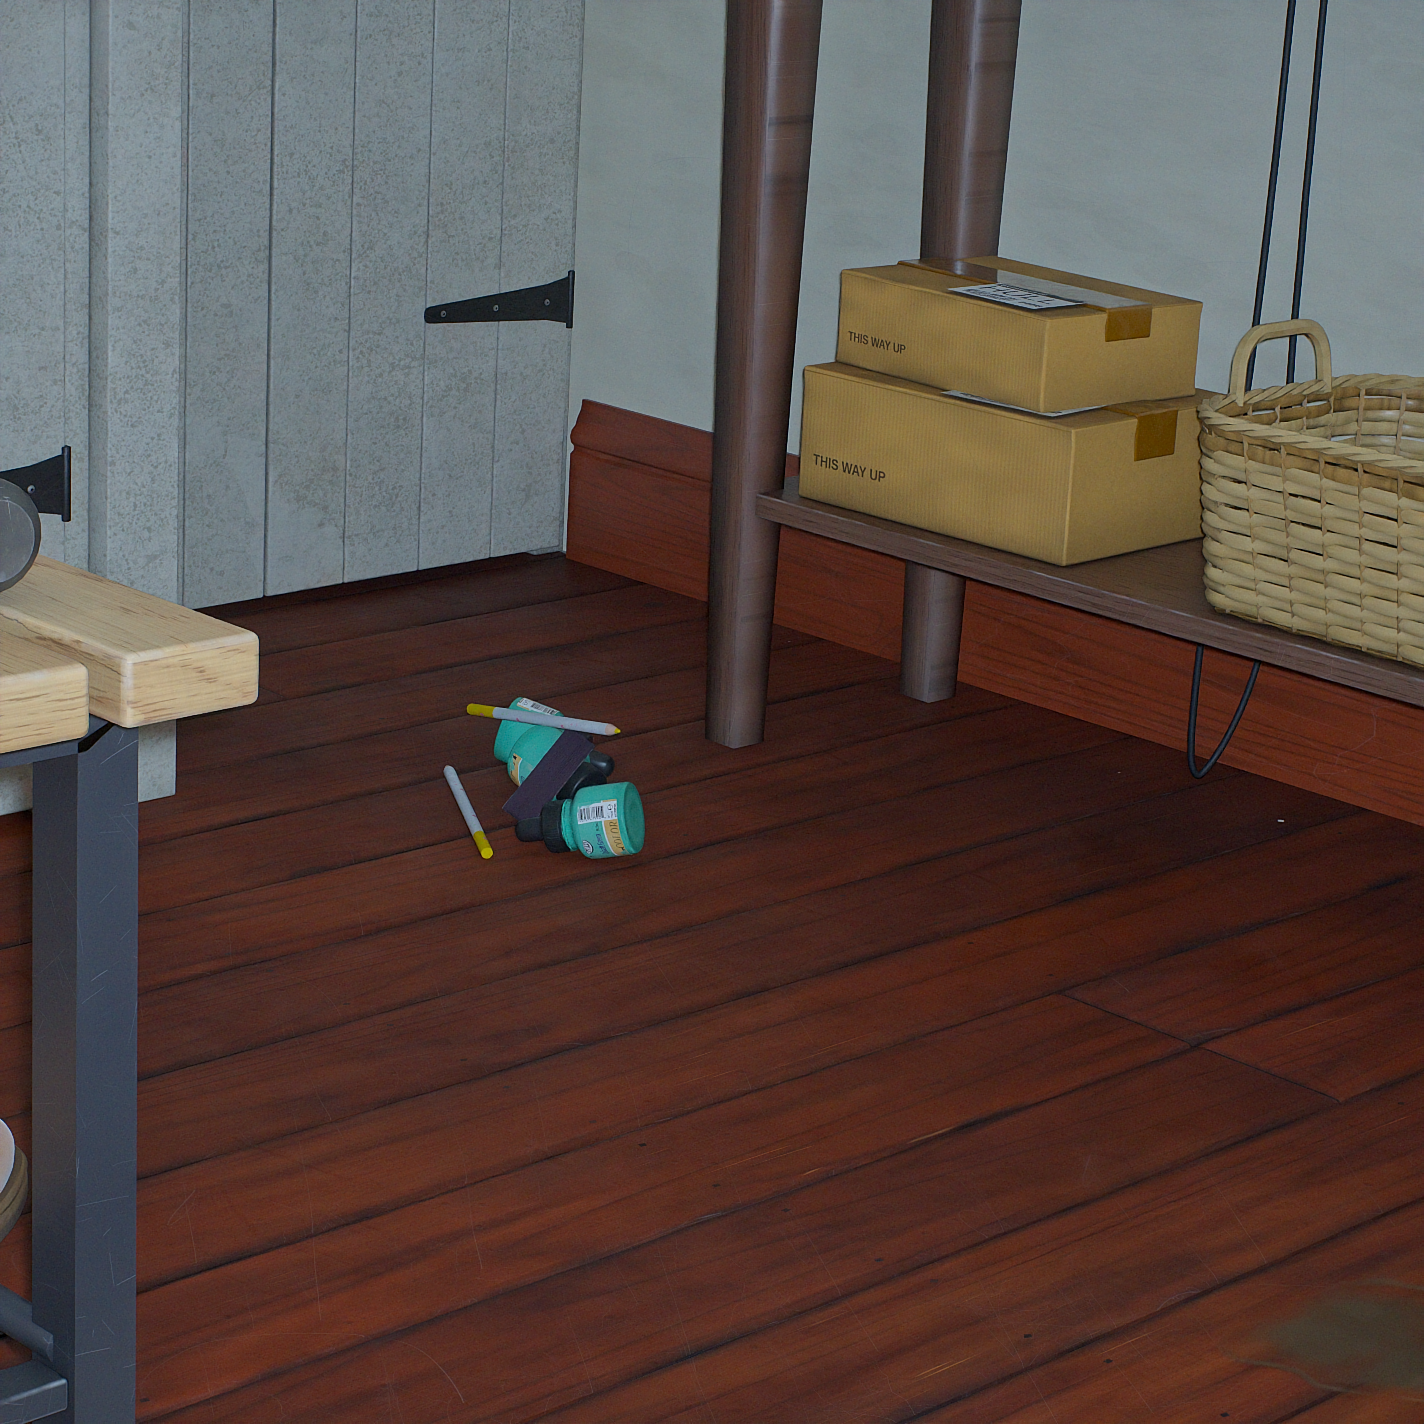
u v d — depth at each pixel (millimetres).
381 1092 2074
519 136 3144
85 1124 1407
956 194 2790
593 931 2353
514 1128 2034
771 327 2670
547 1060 2134
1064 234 2838
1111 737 2844
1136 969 2339
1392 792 2676
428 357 3132
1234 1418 1741
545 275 3204
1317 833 2632
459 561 3214
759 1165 2003
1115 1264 1902
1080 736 2842
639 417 3220
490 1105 2064
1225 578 2409
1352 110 2624
